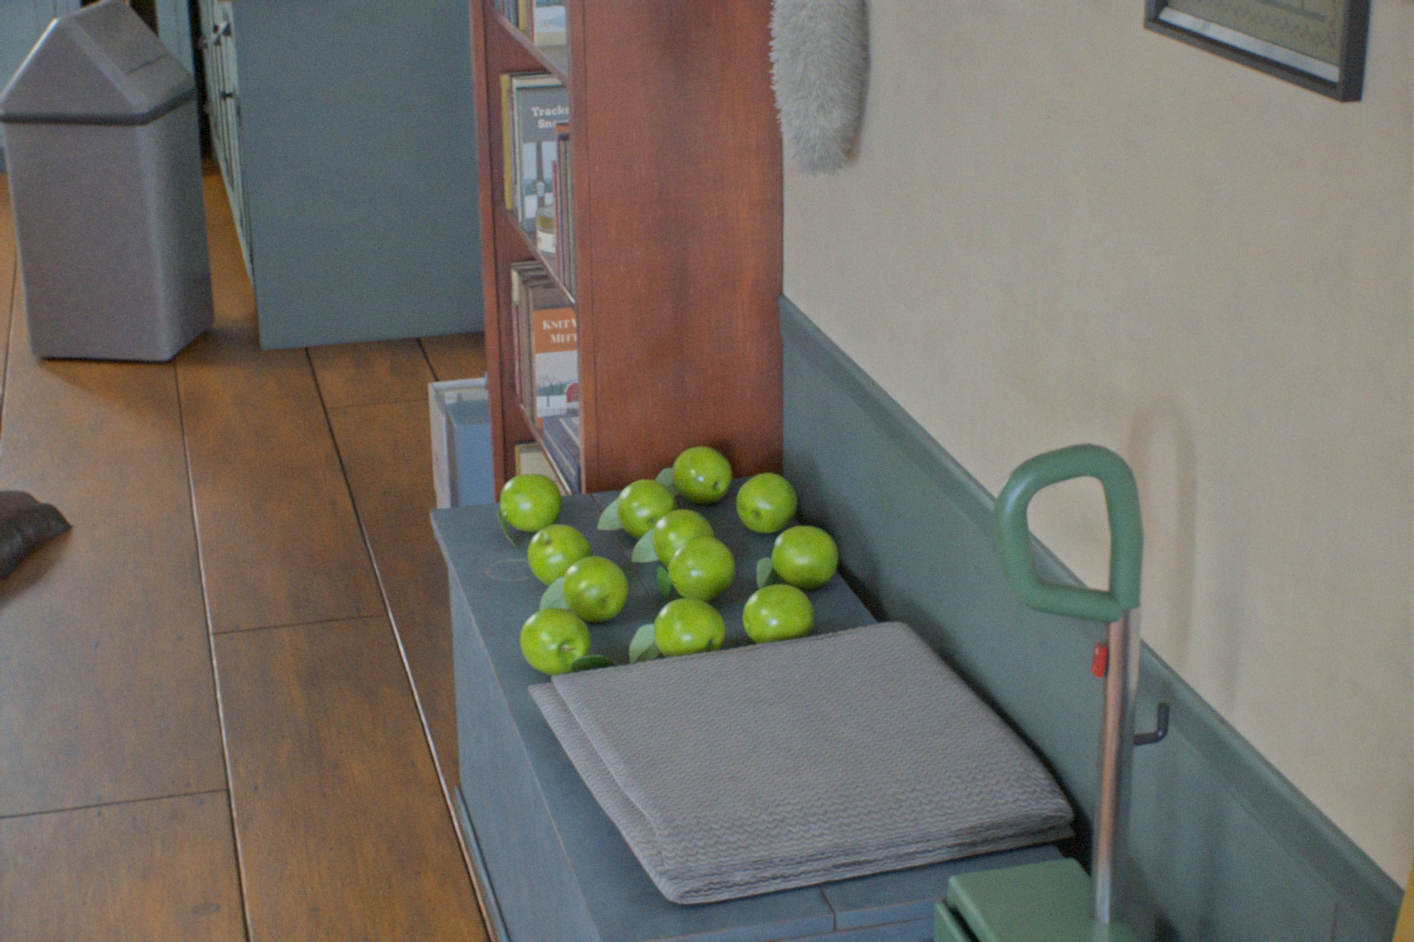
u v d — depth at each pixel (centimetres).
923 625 277.9
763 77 313.1
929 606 274.9
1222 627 198.4
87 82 548.6
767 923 216.7
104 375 565.0
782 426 331.4
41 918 329.9
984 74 240.4
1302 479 181.9
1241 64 180.6
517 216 387.7
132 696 397.0
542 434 386.5
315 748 377.8
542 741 252.1
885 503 287.7
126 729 385.3
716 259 320.3
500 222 402.2
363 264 580.8
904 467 279.0
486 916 328.6
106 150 553.8
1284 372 183.1
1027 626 243.7
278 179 568.5
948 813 227.7
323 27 558.7
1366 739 176.1
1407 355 164.8
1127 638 192.5
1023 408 239.1
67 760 375.1
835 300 300.8
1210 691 202.0
